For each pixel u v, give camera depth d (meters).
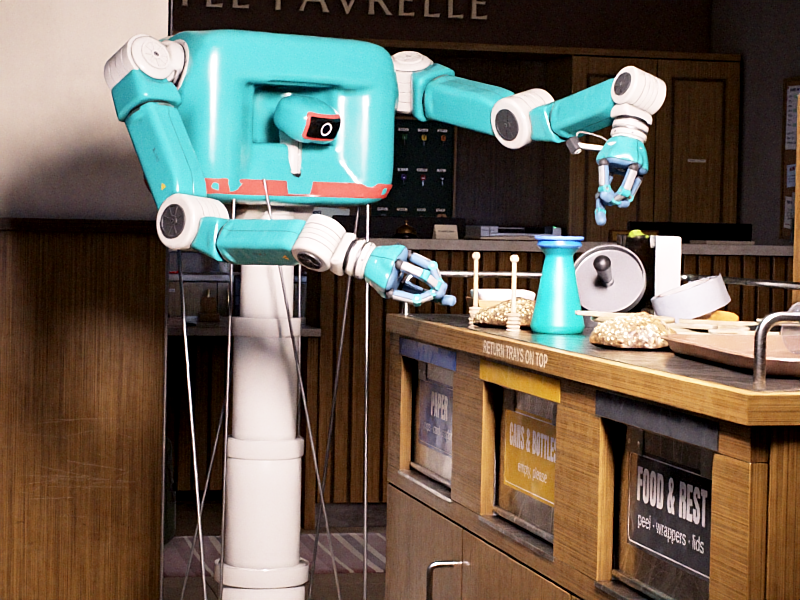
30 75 4.467
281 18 9.438
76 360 4.502
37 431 4.488
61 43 4.481
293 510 3.457
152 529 4.556
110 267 4.513
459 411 2.795
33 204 4.479
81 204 4.504
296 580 3.444
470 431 2.735
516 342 2.503
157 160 3.183
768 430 1.787
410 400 3.160
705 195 9.491
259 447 3.419
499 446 2.672
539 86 9.726
